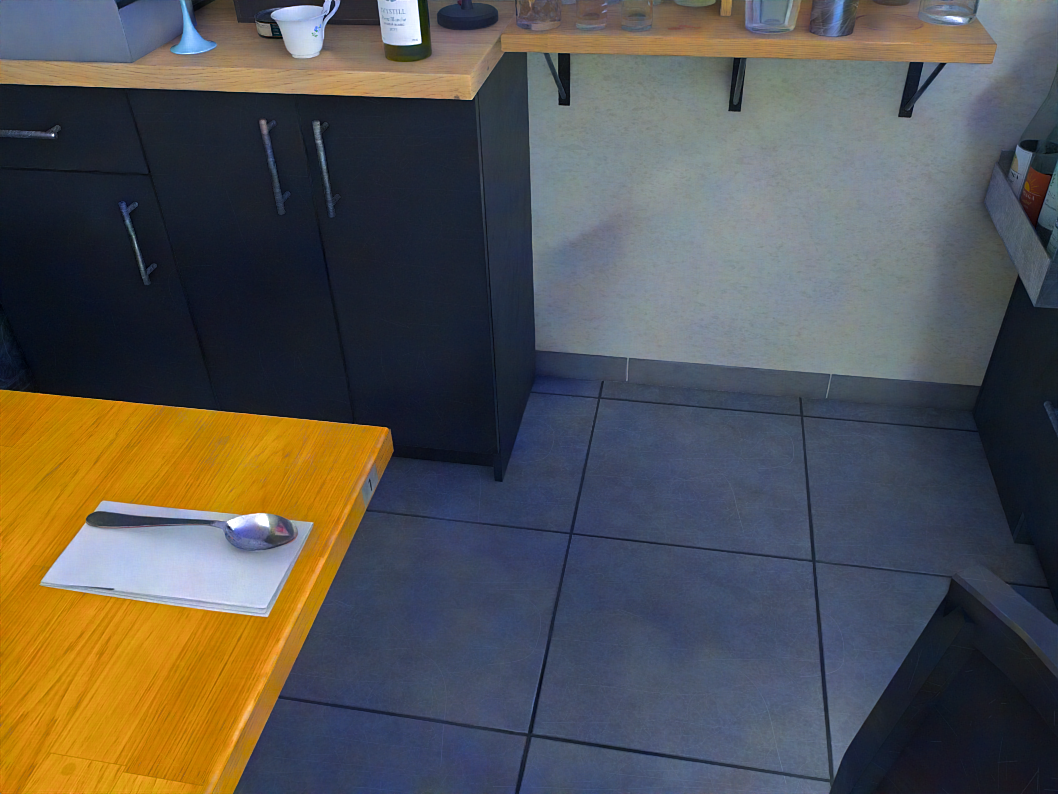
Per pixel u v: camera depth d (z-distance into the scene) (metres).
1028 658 0.574
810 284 2.000
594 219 2.004
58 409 0.961
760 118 1.807
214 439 0.912
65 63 1.519
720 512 1.870
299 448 0.897
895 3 1.564
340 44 1.554
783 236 1.945
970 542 1.783
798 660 1.575
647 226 1.990
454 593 1.719
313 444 0.901
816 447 2.024
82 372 1.978
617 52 1.490
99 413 0.953
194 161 1.613
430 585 1.737
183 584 0.755
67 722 0.657
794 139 1.819
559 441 2.068
